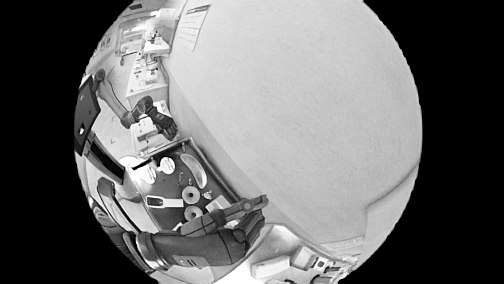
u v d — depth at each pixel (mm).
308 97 218
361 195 162
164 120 424
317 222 305
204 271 388
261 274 194
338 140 199
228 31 267
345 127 179
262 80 277
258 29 211
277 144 323
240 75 315
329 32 114
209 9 253
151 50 474
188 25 376
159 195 387
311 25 130
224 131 478
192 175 566
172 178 491
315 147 246
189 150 659
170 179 481
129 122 400
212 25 291
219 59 343
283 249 386
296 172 310
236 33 255
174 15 470
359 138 159
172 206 358
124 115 376
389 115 82
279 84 251
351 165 185
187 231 71
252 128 365
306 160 275
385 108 88
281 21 165
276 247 392
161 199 348
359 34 62
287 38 183
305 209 331
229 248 68
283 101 263
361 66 104
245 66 291
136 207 567
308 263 266
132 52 2320
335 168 220
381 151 113
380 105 98
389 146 91
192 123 714
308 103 223
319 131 227
